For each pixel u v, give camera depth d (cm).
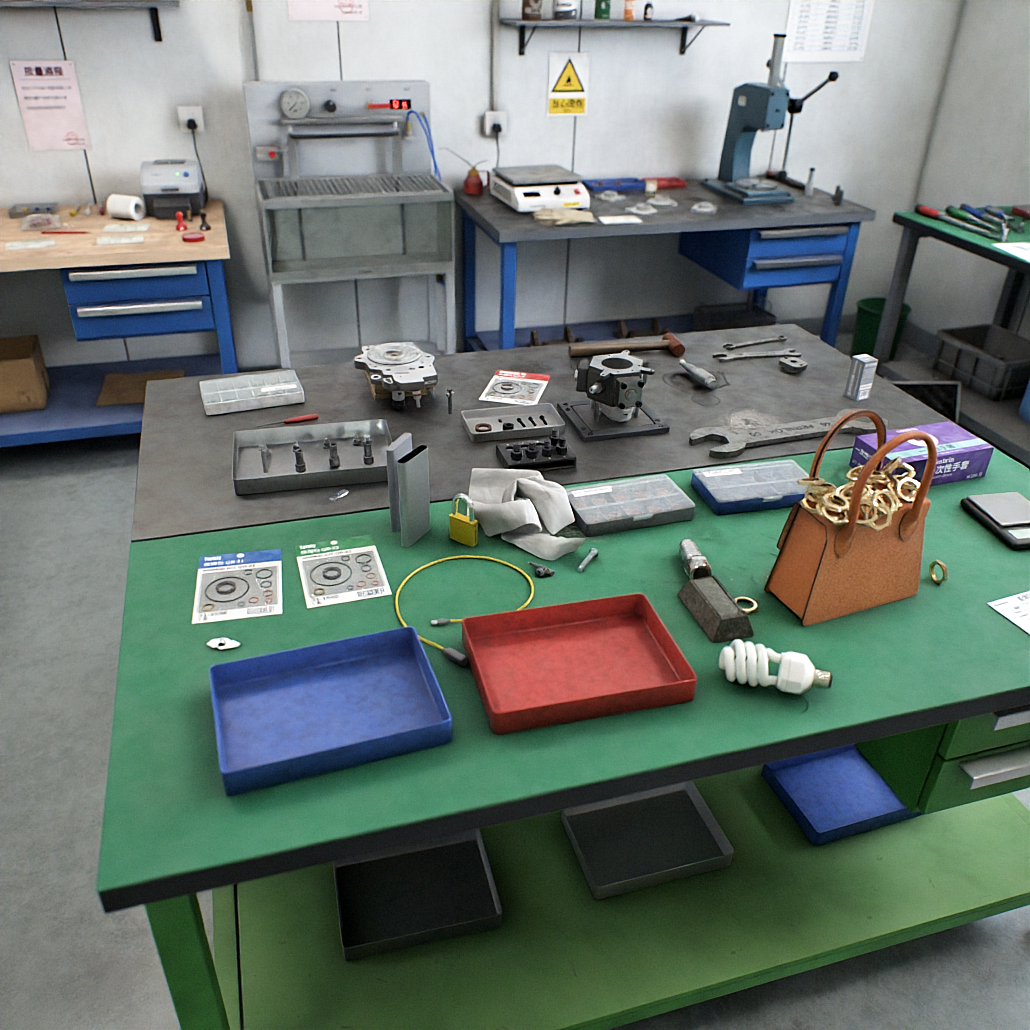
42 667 248.5
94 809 208.0
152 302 313.5
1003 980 177.5
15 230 319.5
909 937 167.1
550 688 124.8
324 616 137.6
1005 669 130.5
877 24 407.6
